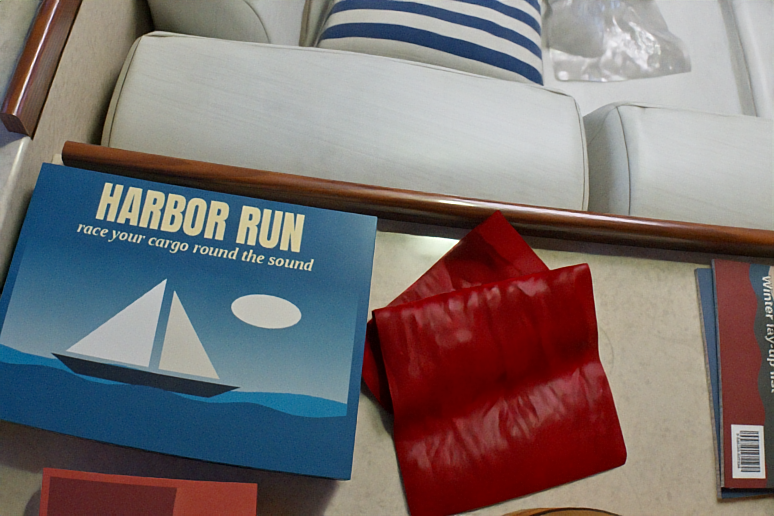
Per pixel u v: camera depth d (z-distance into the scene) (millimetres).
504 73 1120
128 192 531
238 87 687
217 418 459
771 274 620
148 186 537
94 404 449
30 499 447
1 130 527
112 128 655
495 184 675
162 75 685
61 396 447
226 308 499
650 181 705
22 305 474
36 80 531
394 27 1100
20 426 472
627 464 525
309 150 663
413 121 689
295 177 579
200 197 539
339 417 472
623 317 590
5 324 464
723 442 532
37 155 553
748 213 703
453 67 1119
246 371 478
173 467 478
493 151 688
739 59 1389
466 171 675
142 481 433
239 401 467
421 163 670
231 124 665
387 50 1106
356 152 666
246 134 662
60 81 587
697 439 542
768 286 613
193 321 490
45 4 556
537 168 688
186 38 722
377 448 508
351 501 485
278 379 479
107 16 695
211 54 709
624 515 503
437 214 589
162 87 676
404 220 605
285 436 460
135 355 471
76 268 495
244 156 656
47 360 458
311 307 509
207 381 470
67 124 619
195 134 657
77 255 500
